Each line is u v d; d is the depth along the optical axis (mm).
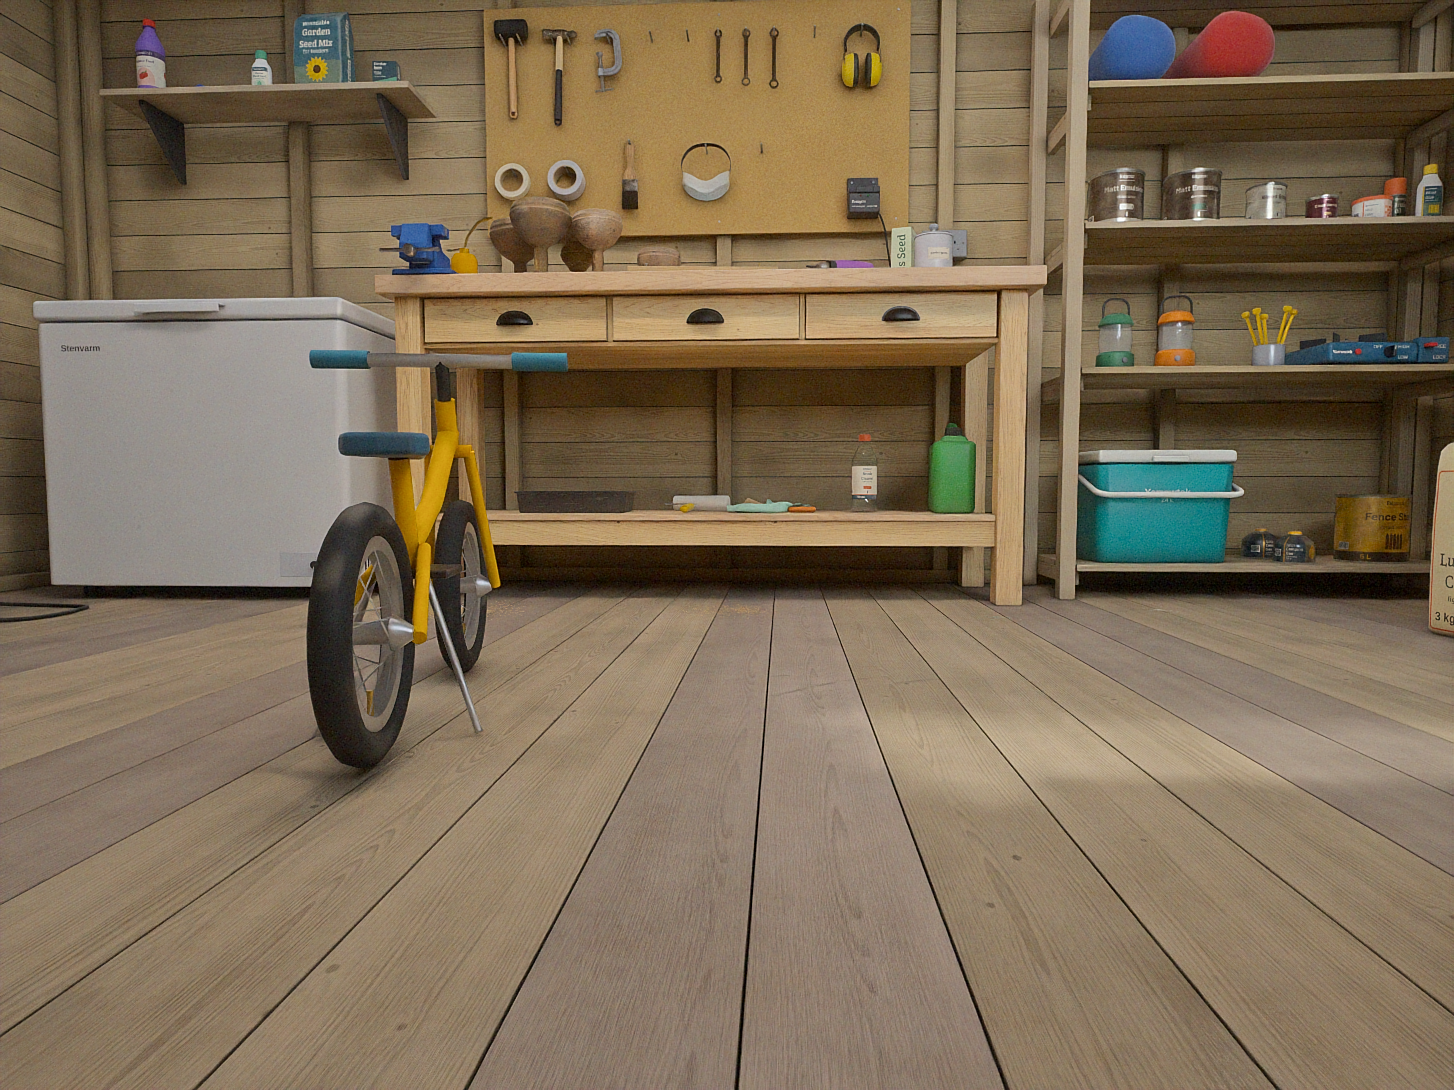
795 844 813
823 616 2258
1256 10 2776
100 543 2593
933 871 756
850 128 2948
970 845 811
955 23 2925
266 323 2521
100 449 2574
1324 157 2933
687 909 688
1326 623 2138
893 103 2935
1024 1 2953
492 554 1552
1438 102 2593
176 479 2567
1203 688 1445
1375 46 2901
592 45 2978
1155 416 3009
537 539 2555
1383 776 1004
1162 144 2959
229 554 2573
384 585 1110
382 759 1069
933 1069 498
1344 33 2904
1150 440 3029
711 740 1149
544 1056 510
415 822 867
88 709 1311
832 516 2494
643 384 3110
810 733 1181
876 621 2173
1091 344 3015
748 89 2958
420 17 3069
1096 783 981
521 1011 554
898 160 2946
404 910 686
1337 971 599
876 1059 507
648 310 2481
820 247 3044
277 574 2568
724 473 3067
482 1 3054
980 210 3006
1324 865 768
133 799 932
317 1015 550
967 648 1807
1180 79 2480
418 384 2521
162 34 3124
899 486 3083
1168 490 2624
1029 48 2962
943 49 2932
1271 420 2998
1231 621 2171
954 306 2433
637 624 2127
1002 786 971
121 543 2589
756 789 962
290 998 568
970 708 1315
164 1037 528
